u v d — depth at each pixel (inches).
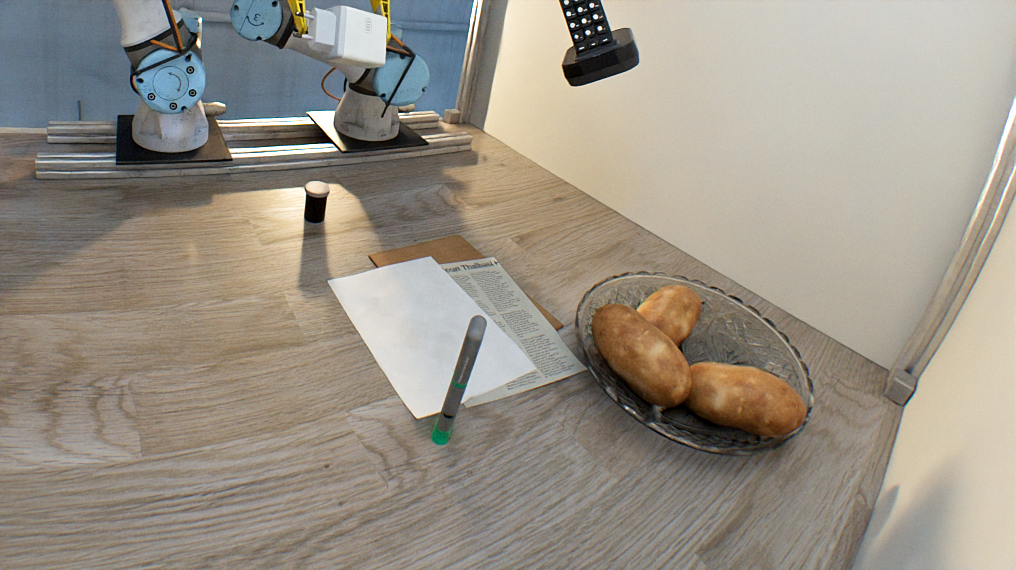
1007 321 6.49
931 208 13.39
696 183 24.98
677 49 26.93
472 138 38.19
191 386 13.76
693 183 25.15
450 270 22.46
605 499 10.45
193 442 11.61
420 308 19.44
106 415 11.70
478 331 12.20
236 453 11.56
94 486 9.24
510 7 40.76
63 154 25.10
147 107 27.84
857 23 17.47
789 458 10.55
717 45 24.55
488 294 20.79
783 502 8.99
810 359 15.16
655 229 27.06
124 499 9.15
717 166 23.91
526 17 39.02
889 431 10.31
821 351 15.50
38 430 10.34
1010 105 10.90
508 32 40.87
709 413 12.31
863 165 16.63
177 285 18.70
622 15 30.75
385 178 31.94
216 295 18.62
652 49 28.55
